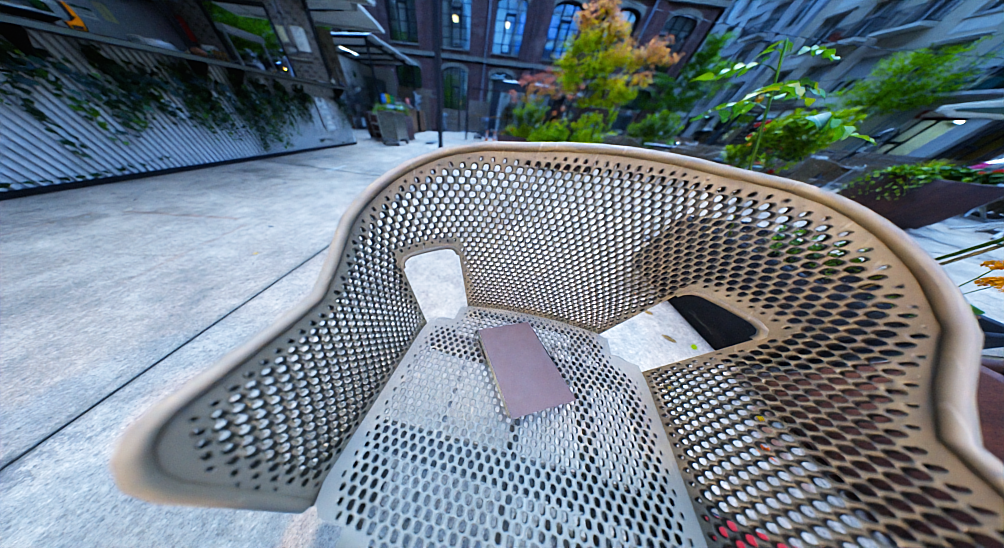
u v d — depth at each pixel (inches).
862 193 118.42
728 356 10.90
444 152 9.87
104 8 109.33
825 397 7.97
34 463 18.45
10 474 17.83
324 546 16.41
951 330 6.63
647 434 11.56
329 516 8.09
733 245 10.41
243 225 54.57
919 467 6.08
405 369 12.96
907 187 105.96
